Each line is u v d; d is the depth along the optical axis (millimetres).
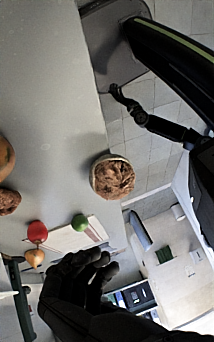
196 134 639
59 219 481
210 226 340
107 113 1376
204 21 863
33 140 240
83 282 153
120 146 1764
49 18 125
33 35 134
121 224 710
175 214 4074
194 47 399
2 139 200
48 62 161
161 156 2167
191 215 2573
